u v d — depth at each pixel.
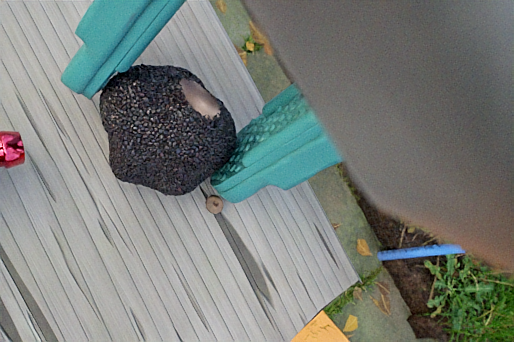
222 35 0.219
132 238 0.176
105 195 0.175
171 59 0.203
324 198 1.273
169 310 0.175
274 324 0.194
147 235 0.179
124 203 0.178
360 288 1.241
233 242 0.195
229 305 0.187
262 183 0.168
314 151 0.148
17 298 0.154
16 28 0.177
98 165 0.177
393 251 1.252
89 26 0.139
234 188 0.174
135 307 0.170
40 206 0.166
